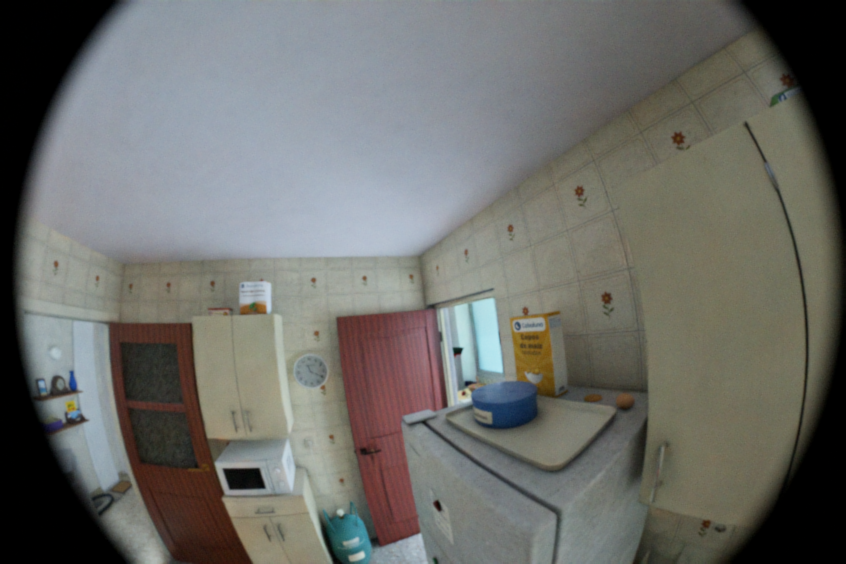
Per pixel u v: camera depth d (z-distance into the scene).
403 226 1.419
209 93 0.345
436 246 1.834
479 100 0.562
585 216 0.759
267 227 1.122
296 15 0.260
